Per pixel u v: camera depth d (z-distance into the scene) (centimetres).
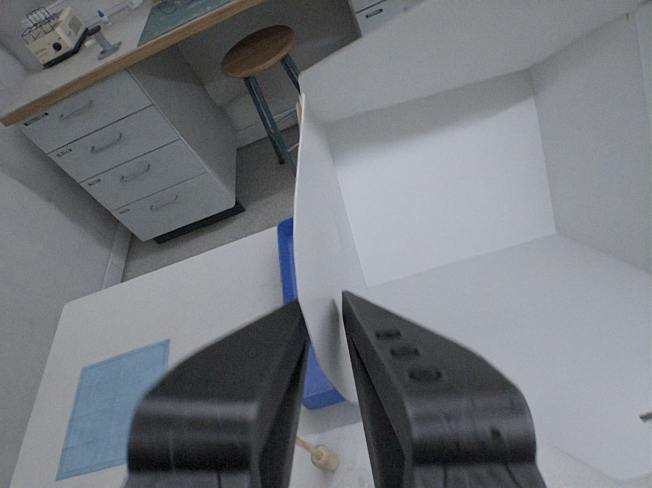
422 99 22.5
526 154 23.5
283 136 245.3
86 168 180.0
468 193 23.7
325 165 18.8
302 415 48.7
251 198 222.5
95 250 212.5
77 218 208.0
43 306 173.6
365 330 10.3
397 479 9.6
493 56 18.0
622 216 19.8
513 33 15.4
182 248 218.7
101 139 171.1
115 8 184.6
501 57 18.6
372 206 23.5
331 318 13.5
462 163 23.4
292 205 208.2
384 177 23.2
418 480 6.6
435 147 23.1
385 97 20.1
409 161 23.2
